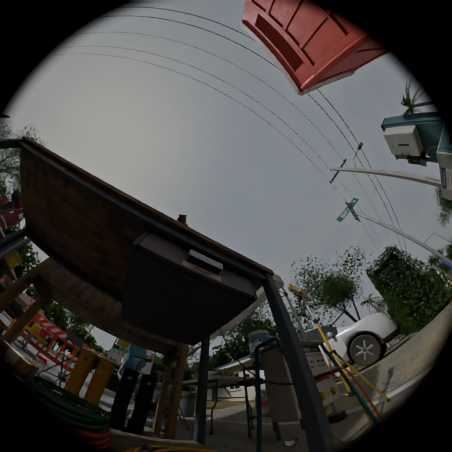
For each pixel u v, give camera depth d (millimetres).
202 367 519
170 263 350
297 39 462
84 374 345
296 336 289
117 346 2549
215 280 378
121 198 385
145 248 328
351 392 408
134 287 387
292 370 218
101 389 340
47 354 1245
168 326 503
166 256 347
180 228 438
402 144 538
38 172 301
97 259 507
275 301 399
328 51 391
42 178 317
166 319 474
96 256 499
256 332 1550
